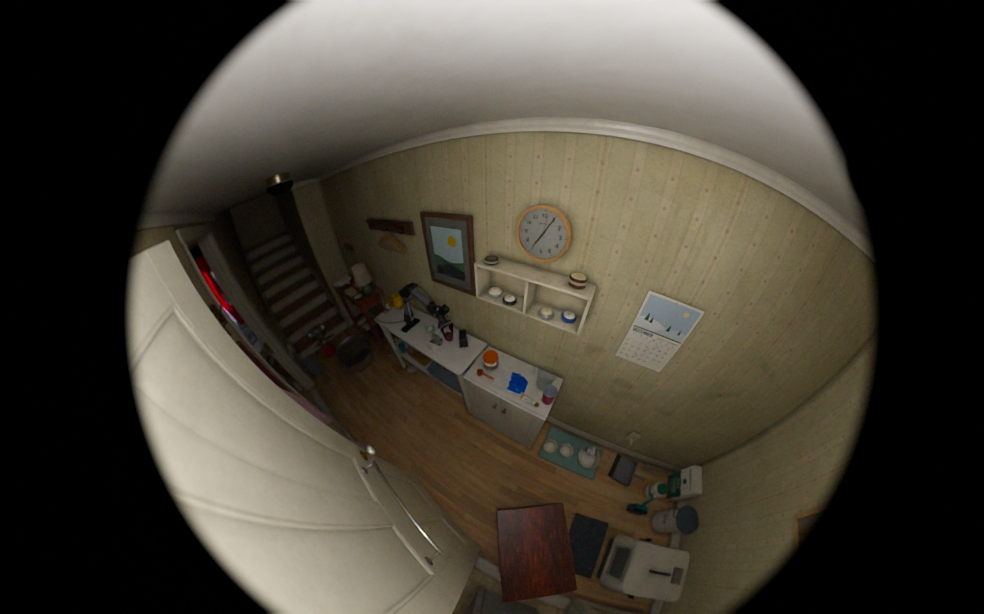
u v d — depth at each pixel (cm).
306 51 7.8
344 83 19.2
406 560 34.6
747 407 66.7
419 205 115.1
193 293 16.9
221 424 15.0
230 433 16.1
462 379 144.3
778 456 44.1
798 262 31.1
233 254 120.4
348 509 34.8
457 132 74.6
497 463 151.8
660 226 60.2
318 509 25.1
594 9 7.5
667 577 46.9
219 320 43.0
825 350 28.8
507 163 76.2
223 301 122.0
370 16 6.9
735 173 35.0
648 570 54.6
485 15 10.3
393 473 95.2
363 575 18.8
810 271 28.3
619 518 108.0
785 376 47.2
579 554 90.5
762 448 58.3
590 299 78.6
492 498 128.7
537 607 61.5
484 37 14.8
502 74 26.7
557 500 126.2
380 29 9.5
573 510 118.7
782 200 27.7
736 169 33.8
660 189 53.3
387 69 19.4
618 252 74.6
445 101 40.5
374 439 157.8
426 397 199.9
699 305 65.0
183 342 12.2
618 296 84.7
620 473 137.5
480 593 64.2
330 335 236.4
